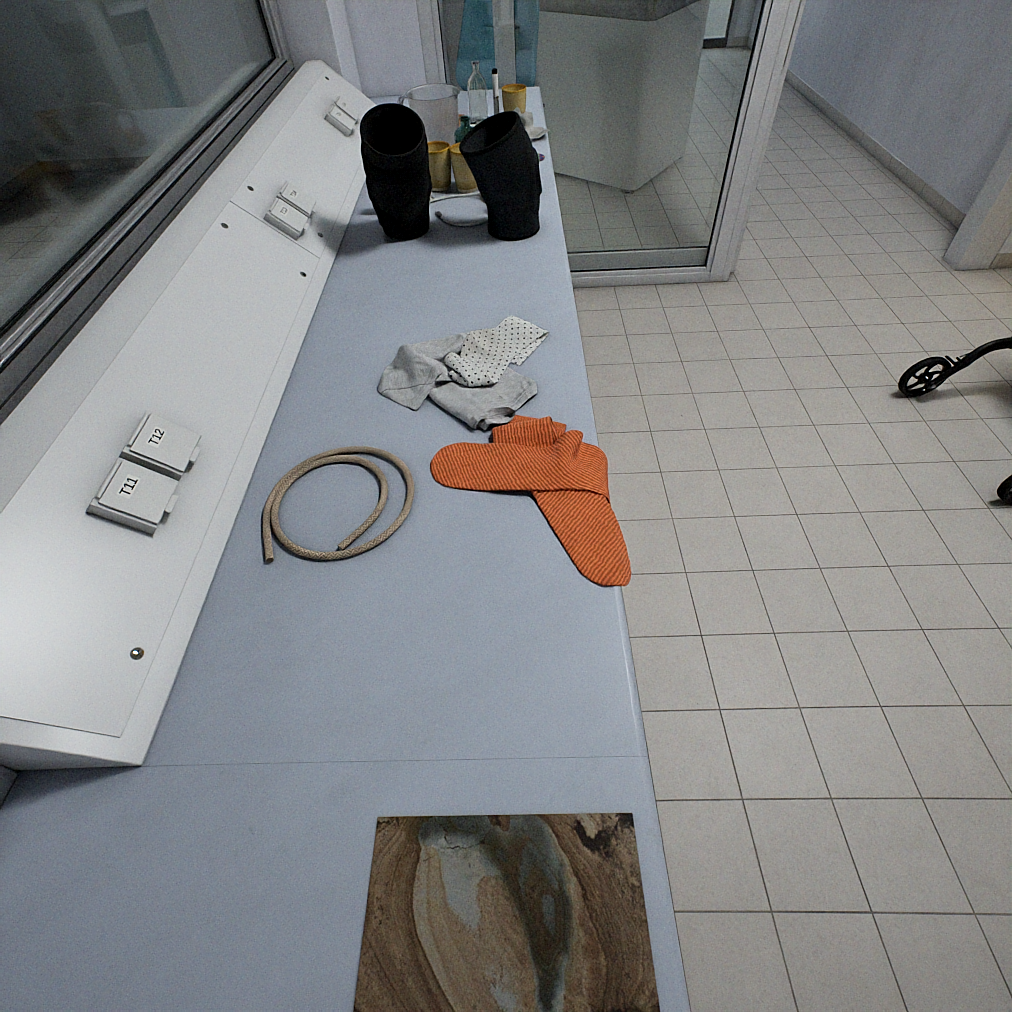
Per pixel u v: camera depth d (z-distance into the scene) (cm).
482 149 123.9
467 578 78.0
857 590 170.0
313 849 57.8
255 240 123.2
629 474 204.5
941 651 156.8
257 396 101.2
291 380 108.5
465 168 155.2
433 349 111.9
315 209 140.3
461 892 54.7
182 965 52.5
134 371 88.4
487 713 65.9
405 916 53.8
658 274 283.6
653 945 51.7
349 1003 50.2
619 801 59.3
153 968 52.5
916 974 114.7
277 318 114.8
